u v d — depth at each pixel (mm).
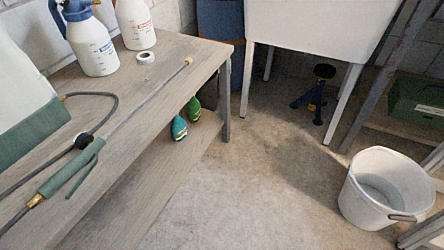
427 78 1337
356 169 1049
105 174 558
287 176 1199
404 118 1121
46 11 774
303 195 1128
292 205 1096
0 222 488
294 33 964
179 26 1412
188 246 991
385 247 966
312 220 1048
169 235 1023
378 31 825
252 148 1324
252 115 1500
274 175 1205
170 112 694
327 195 1124
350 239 990
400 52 833
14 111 536
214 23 1301
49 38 808
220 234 1019
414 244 887
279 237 1004
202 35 1415
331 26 881
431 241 847
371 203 849
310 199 1113
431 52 1285
